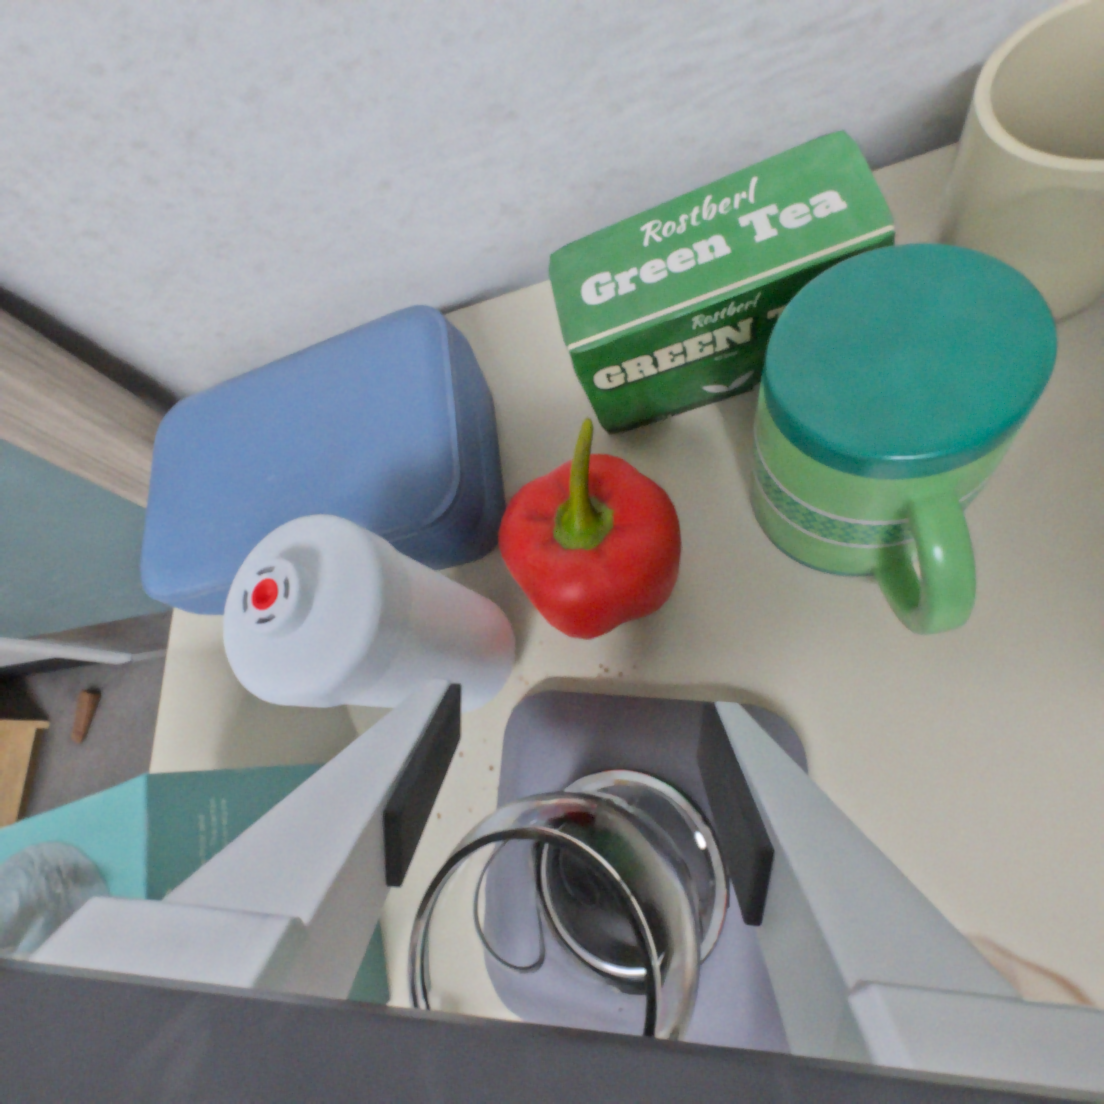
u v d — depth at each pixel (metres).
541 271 0.384
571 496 0.240
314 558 0.188
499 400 0.360
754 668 0.265
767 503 0.245
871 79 0.285
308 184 0.317
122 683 1.445
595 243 0.269
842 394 0.177
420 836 0.075
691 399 0.301
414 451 0.274
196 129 0.286
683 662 0.276
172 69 0.261
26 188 0.308
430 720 0.084
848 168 0.235
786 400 0.182
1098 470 0.241
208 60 0.259
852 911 0.052
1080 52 0.219
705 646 0.275
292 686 0.181
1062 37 0.215
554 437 0.338
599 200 0.338
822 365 0.181
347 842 0.057
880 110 0.299
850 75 0.282
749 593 0.275
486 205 0.336
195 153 0.297
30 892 0.211
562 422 0.339
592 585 0.229
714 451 0.302
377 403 0.292
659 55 0.269
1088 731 0.218
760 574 0.276
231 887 0.051
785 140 0.311
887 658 0.248
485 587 0.325
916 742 0.236
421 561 0.307
